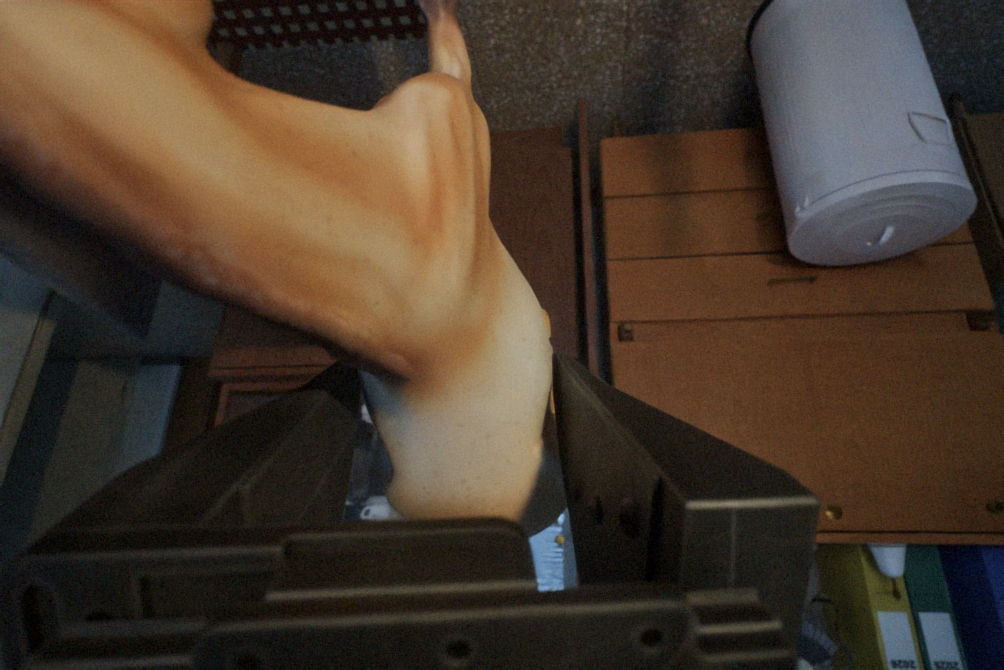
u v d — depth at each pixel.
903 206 1.042
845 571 1.302
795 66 1.194
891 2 1.159
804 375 1.251
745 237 1.394
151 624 0.060
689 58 1.462
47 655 0.056
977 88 1.550
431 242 0.098
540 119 1.682
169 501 0.072
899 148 1.018
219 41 0.873
